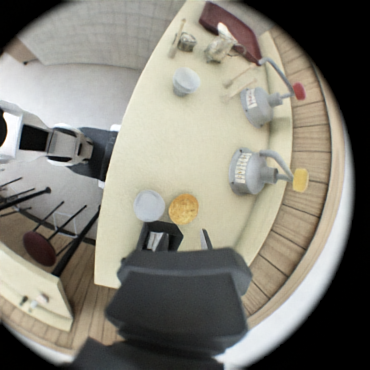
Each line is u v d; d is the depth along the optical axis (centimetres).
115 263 25.6
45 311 24.5
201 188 24.7
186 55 17.4
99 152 86.1
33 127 22.0
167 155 22.1
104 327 34.2
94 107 91.0
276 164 22.9
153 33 40.1
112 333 31.8
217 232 28.5
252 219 28.4
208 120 21.8
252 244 25.2
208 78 19.5
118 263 25.7
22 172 87.4
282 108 18.4
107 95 90.3
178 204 21.6
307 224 11.0
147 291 5.1
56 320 23.6
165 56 17.1
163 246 11.9
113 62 77.1
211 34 15.4
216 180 24.9
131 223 23.9
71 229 111.6
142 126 20.3
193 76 19.1
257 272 20.0
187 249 27.9
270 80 19.9
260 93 16.5
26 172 88.9
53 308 26.5
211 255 6.7
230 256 5.8
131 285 5.7
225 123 22.5
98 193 108.9
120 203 22.6
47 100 77.2
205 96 20.5
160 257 7.9
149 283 5.7
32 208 98.1
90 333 26.8
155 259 7.8
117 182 21.7
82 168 86.2
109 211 22.6
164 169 22.6
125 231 24.0
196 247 28.3
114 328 35.6
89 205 109.8
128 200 22.8
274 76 17.3
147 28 35.8
